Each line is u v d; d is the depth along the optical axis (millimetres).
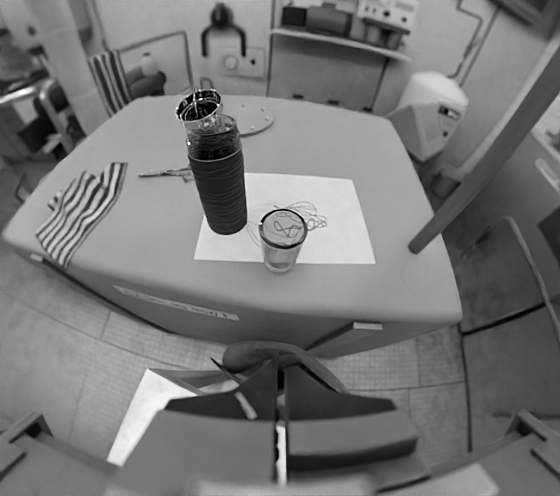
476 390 805
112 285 347
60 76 414
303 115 628
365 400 62
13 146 1380
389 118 948
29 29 686
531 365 556
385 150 559
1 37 761
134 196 382
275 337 519
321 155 502
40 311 865
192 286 297
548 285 571
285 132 552
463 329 1046
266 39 1221
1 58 911
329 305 300
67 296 957
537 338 568
